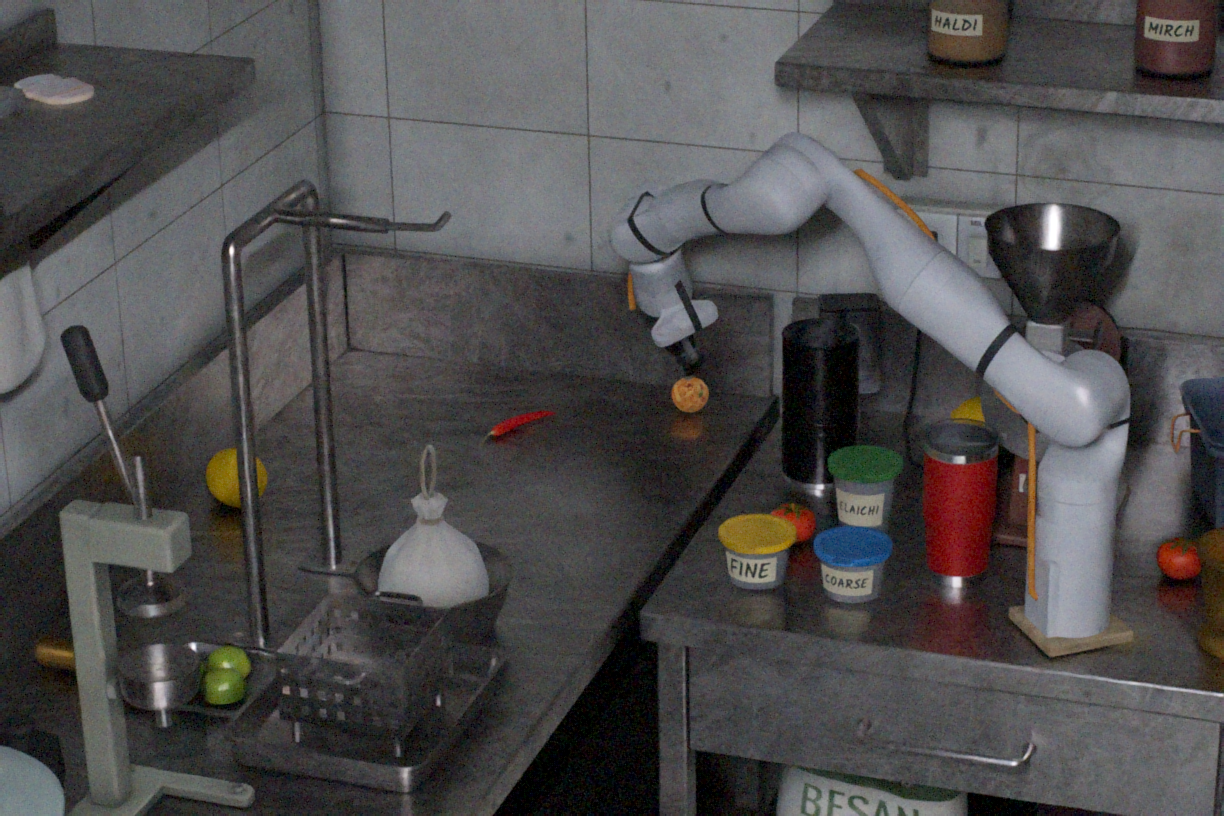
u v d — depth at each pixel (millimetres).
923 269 3330
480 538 3708
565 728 3962
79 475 3554
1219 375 3860
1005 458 3895
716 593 3556
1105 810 3428
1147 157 3807
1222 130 3760
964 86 3546
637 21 3971
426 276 4200
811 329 3835
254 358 3990
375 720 3214
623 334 4131
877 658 3431
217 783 3139
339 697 3263
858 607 3515
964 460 3475
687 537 3750
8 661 3429
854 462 3674
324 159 4205
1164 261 3855
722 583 3580
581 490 3831
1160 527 3695
